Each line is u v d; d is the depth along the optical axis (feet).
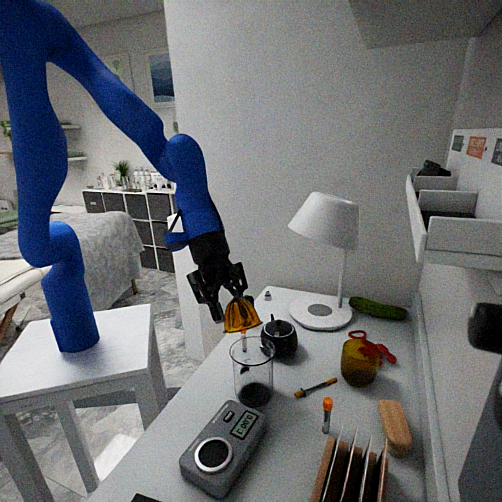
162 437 1.894
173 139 1.908
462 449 1.291
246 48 3.039
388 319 3.026
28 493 2.585
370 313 3.061
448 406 1.580
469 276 1.533
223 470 1.579
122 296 9.889
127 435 5.259
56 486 4.510
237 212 3.747
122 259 8.594
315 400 2.129
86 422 5.519
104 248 7.684
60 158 2.050
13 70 1.728
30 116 1.842
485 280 1.300
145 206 10.824
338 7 2.650
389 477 1.642
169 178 2.083
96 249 7.330
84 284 2.597
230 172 3.588
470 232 1.047
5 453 2.386
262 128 3.266
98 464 4.801
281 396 2.169
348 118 2.931
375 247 3.281
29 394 2.262
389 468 1.686
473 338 0.338
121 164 11.706
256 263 3.914
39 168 1.988
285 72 2.988
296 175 3.314
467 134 1.882
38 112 1.845
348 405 2.083
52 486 4.512
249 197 3.615
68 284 2.445
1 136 13.611
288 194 3.425
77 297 2.523
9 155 13.871
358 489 1.481
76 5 8.590
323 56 2.822
